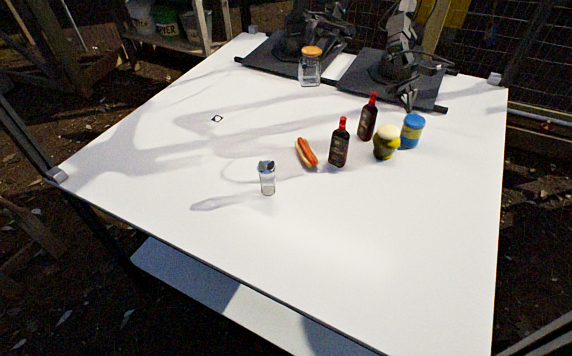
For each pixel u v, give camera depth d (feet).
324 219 2.891
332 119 3.896
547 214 6.194
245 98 4.245
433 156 3.420
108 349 4.710
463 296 2.390
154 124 3.899
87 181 3.270
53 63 8.438
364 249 2.675
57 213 6.444
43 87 9.750
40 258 5.758
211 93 4.344
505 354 1.660
